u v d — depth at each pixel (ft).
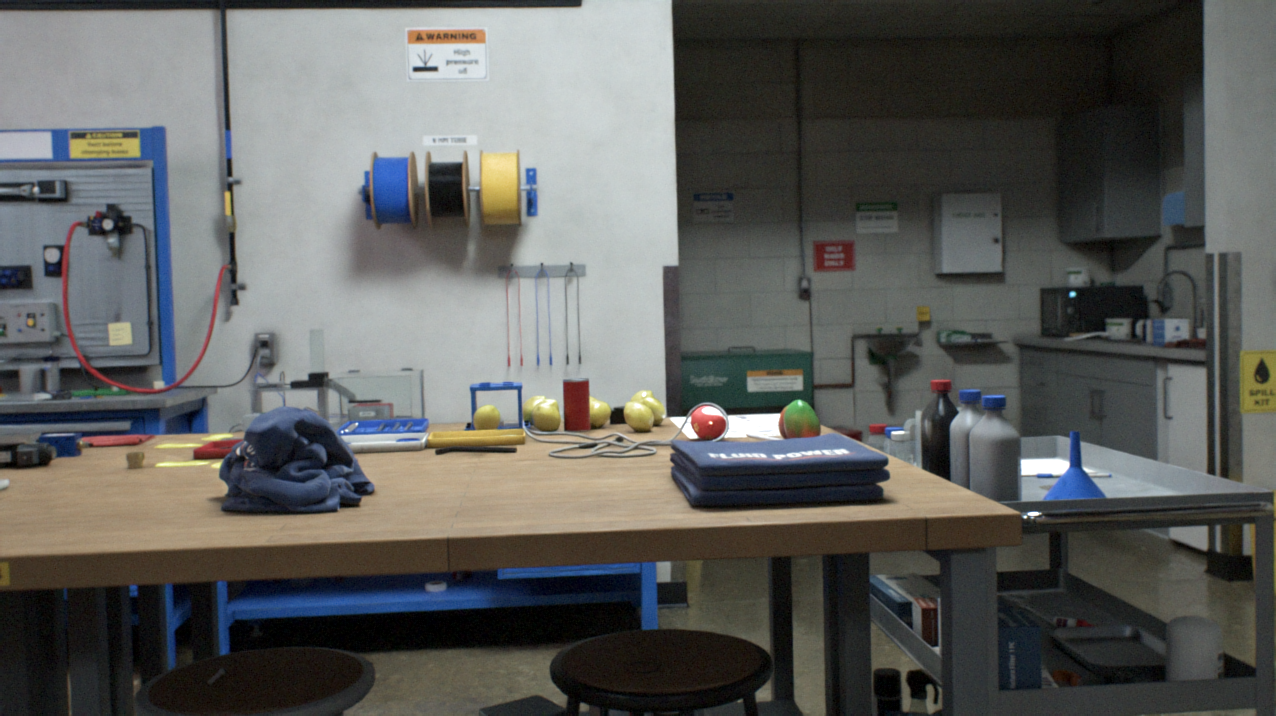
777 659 9.447
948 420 7.163
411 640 13.795
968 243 22.499
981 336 23.089
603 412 8.849
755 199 22.636
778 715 9.056
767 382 20.754
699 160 22.520
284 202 14.394
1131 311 21.508
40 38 14.092
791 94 22.619
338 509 5.574
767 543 5.007
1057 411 21.554
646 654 6.237
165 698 5.732
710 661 6.088
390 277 14.531
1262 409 15.507
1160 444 18.153
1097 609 8.441
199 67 14.254
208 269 14.349
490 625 14.348
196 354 14.375
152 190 13.719
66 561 4.773
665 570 14.946
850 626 7.125
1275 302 15.479
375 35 14.410
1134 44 22.148
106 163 14.206
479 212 14.591
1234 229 15.397
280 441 5.632
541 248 14.670
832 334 22.855
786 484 5.416
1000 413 6.454
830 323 22.844
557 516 5.294
